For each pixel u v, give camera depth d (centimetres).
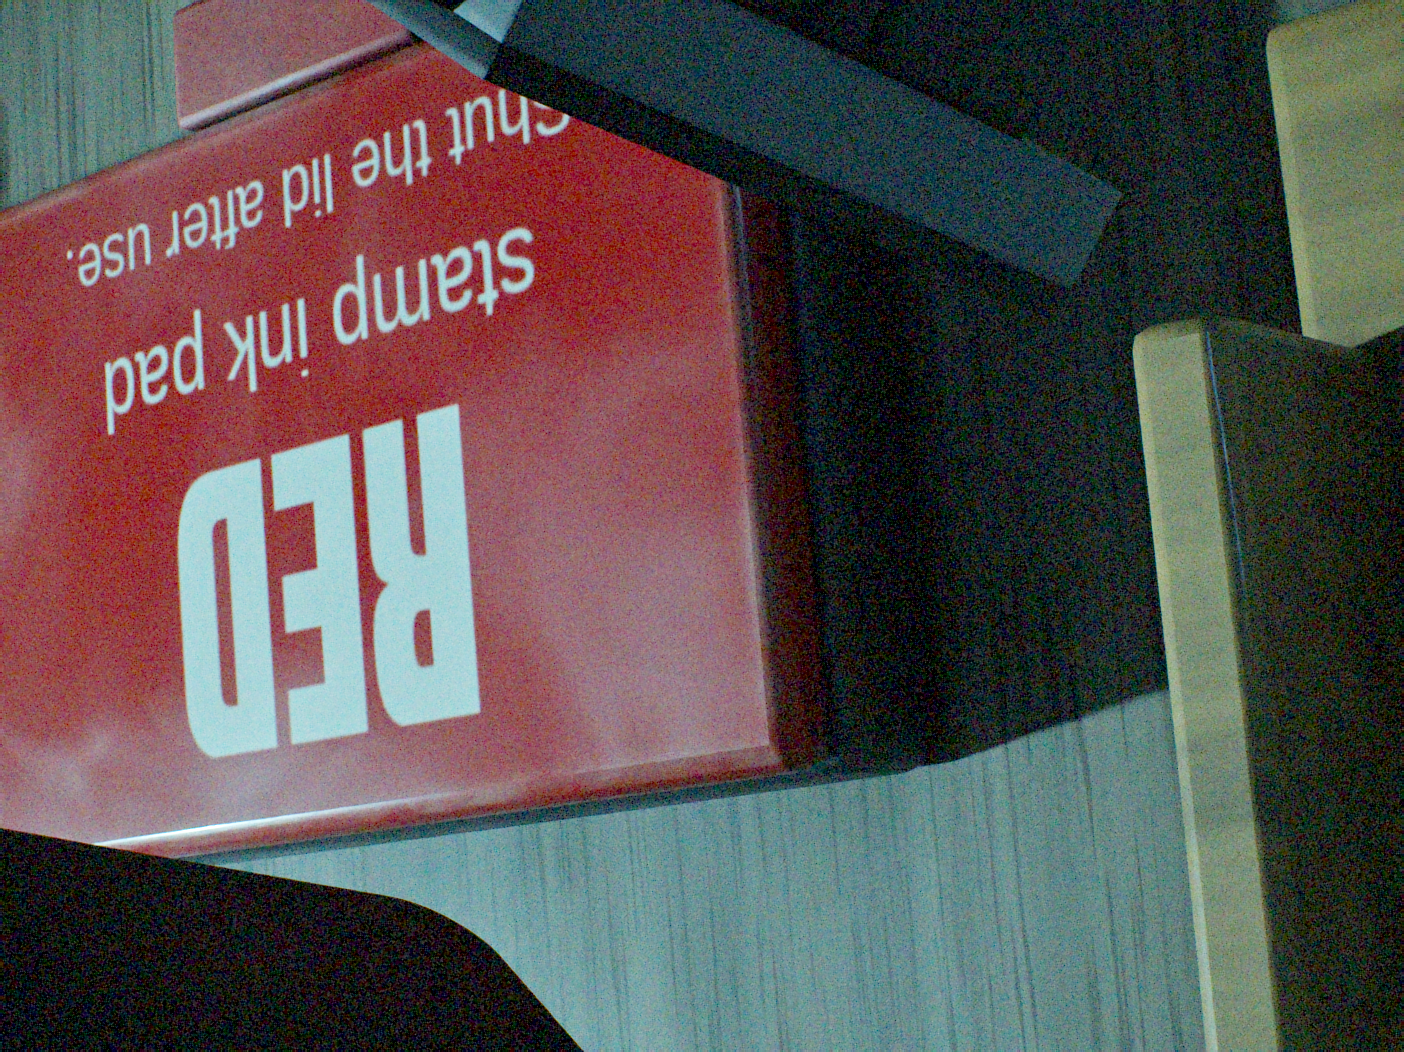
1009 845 21.9
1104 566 21.5
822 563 21.5
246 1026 13.0
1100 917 21.3
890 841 22.6
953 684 22.3
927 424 22.7
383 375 23.7
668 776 21.5
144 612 25.6
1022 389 22.1
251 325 24.9
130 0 29.8
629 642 21.8
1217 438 17.0
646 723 21.6
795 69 11.5
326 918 14.7
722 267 21.4
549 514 22.4
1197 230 21.2
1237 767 16.7
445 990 14.5
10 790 26.7
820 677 21.1
